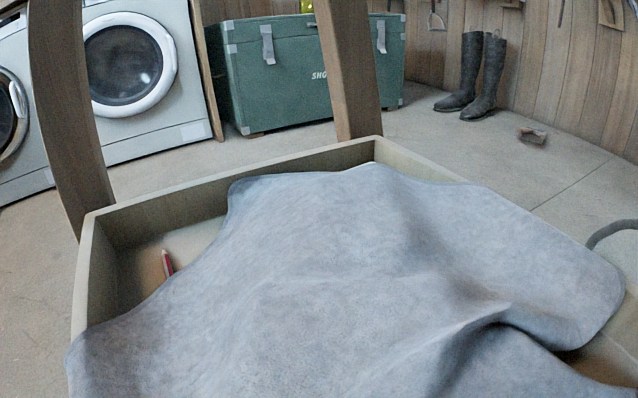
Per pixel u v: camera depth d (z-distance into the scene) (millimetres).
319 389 108
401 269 188
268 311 148
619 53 908
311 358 122
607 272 165
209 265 249
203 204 311
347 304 146
